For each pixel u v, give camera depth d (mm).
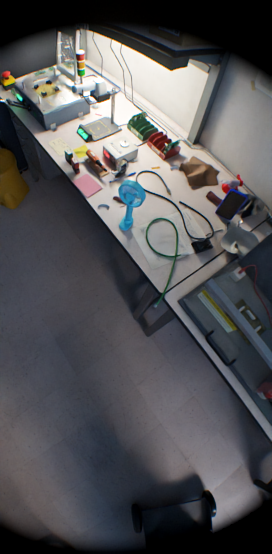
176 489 1390
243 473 1419
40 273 1885
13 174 1839
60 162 1119
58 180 2217
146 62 1144
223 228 1012
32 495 1354
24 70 1421
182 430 1522
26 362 1650
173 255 958
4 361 1647
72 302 1809
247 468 1430
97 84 952
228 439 1501
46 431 1500
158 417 1550
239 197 896
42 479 1394
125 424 1531
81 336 1723
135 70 1247
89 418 1538
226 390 1615
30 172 2248
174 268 939
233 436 1508
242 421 1542
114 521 1312
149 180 1092
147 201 1049
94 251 1965
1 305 1786
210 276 931
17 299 1806
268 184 1007
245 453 1467
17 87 1198
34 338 1709
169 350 1705
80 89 936
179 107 1173
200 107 1010
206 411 1566
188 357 1691
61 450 1463
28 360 1655
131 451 1472
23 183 2043
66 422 1525
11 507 1315
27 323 1745
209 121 1076
